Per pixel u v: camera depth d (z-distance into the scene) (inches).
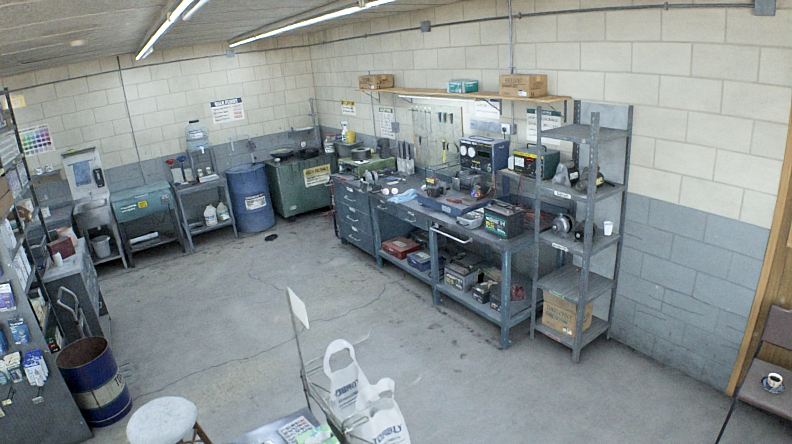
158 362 139.04
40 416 97.16
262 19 146.94
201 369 135.17
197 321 162.27
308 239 230.12
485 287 154.38
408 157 203.32
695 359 110.79
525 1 127.35
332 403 59.56
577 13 114.50
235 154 251.02
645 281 119.58
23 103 181.51
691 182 101.45
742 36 81.46
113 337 153.70
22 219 118.23
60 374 98.59
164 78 218.20
